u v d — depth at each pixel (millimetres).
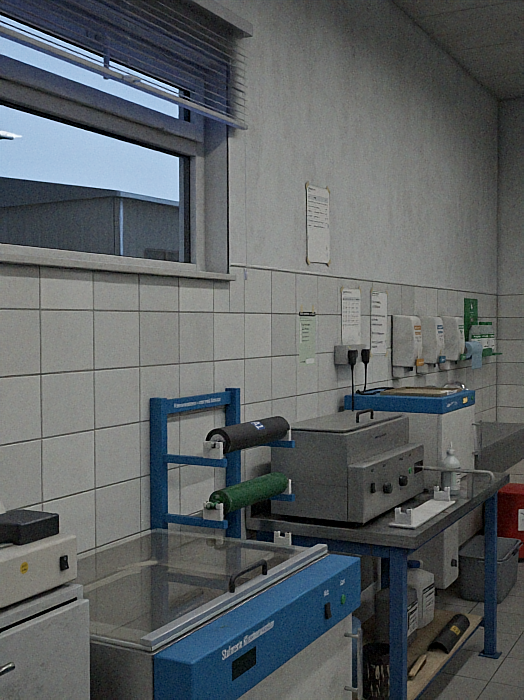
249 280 3043
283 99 3255
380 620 3540
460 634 3642
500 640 4094
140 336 2490
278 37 3214
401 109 4393
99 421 2334
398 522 2884
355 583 2105
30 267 2099
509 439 4579
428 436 3543
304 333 3434
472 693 3510
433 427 3532
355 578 2104
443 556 4370
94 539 2322
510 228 6132
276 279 3221
